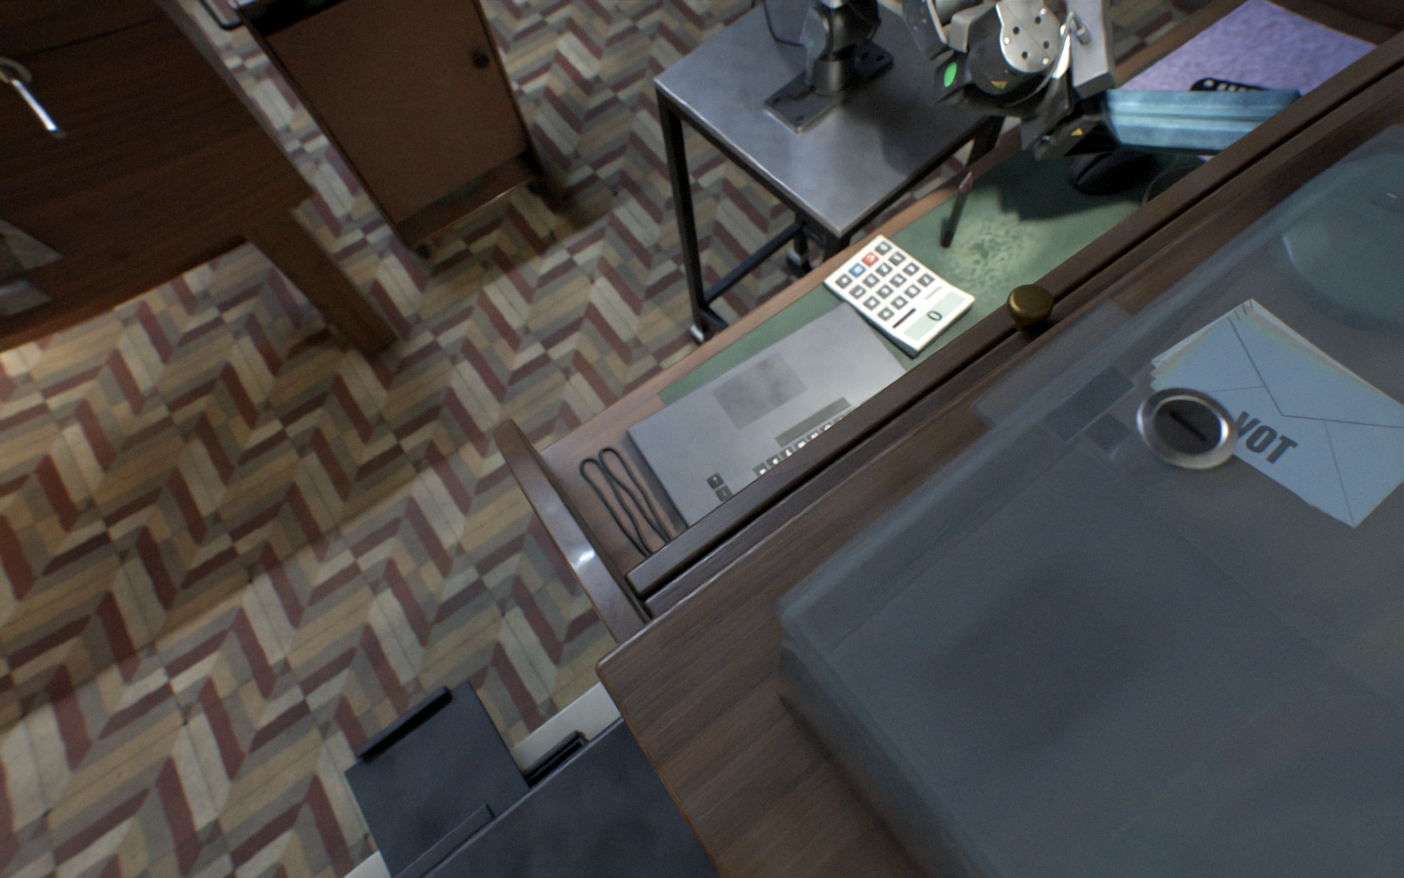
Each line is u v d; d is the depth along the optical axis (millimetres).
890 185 1040
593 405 1824
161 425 1882
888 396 550
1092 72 735
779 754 417
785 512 516
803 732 421
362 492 1773
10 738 1614
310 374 1914
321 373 1913
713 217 2030
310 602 1674
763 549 464
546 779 660
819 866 395
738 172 2087
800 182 1053
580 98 2240
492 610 1637
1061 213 1035
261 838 1494
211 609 1684
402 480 1778
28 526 1796
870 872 393
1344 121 612
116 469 1841
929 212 1052
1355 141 554
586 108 2222
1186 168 1008
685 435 920
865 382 932
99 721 1609
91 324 2017
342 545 1723
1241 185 598
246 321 1993
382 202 1819
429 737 787
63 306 1389
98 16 1139
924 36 810
